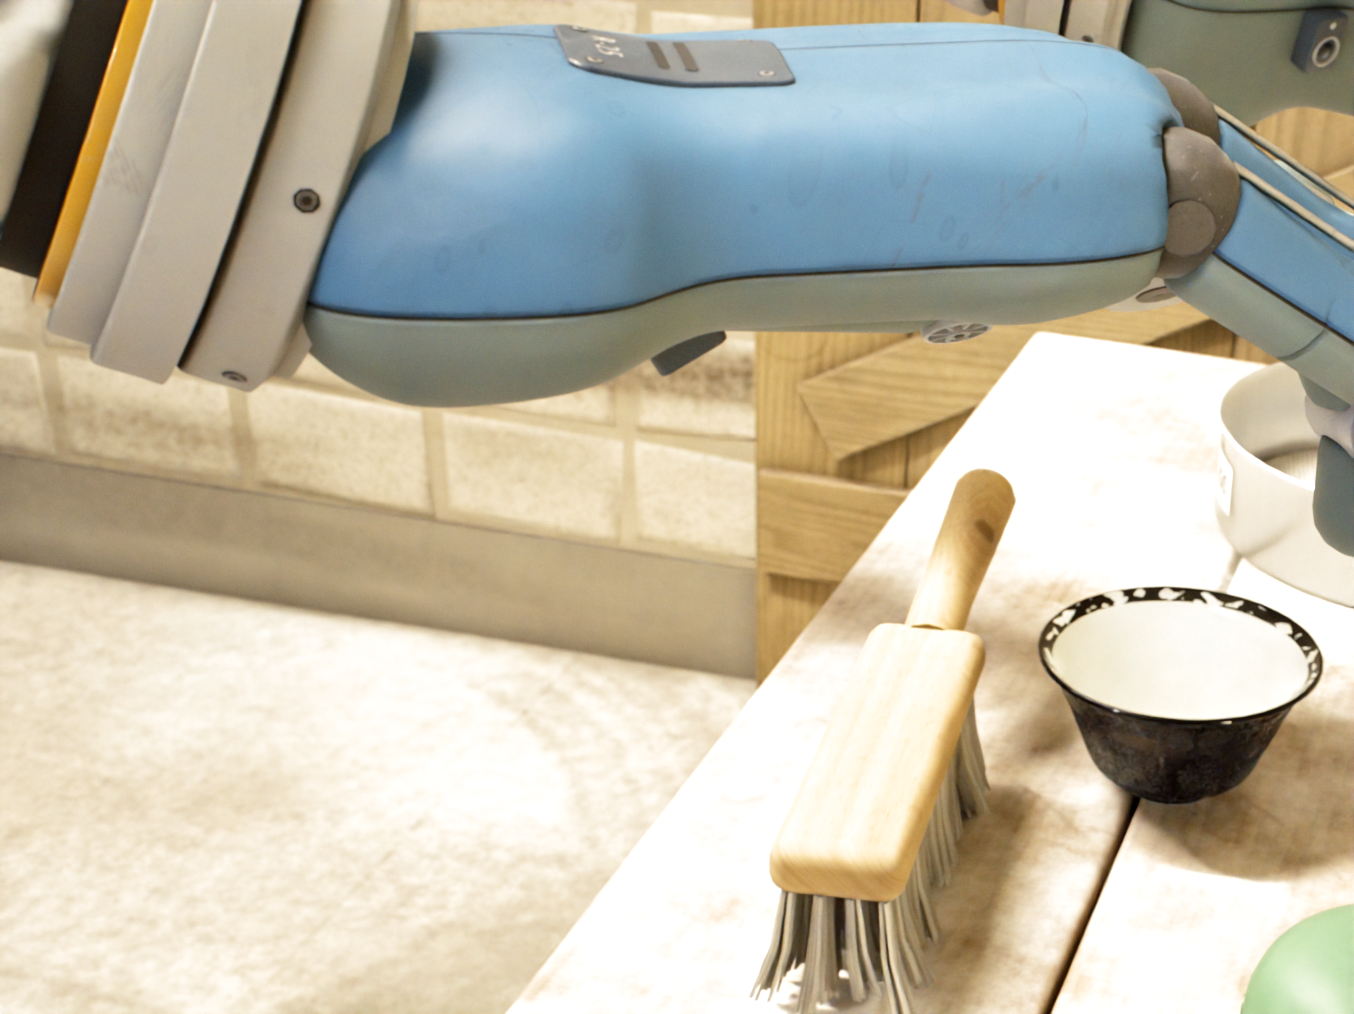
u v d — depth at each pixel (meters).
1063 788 0.863
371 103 0.381
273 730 2.484
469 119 0.389
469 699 2.582
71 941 2.126
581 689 2.626
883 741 0.756
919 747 0.755
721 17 2.340
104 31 0.367
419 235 0.380
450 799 2.398
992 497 0.919
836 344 2.427
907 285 0.421
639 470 2.588
